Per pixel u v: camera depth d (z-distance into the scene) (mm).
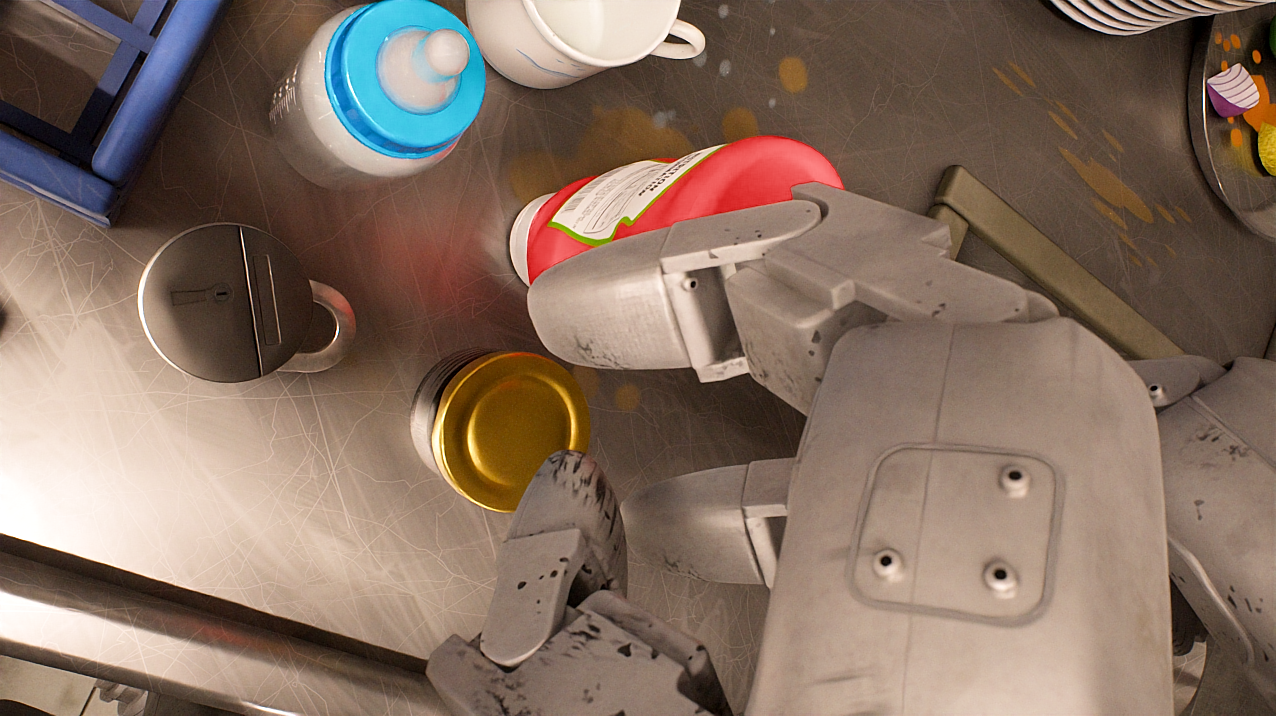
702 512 192
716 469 199
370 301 365
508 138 386
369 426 369
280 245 322
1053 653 79
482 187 382
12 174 226
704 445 446
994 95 519
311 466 360
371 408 369
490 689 127
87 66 313
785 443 469
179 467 337
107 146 234
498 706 124
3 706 448
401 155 274
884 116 482
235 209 339
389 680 362
